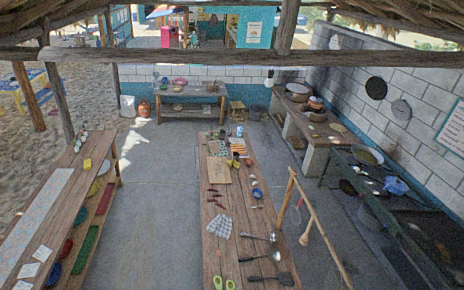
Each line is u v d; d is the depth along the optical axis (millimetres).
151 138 4071
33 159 3582
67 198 1949
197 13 10372
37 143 3930
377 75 2762
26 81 3795
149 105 4656
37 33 2216
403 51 1197
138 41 10412
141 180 3219
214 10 5721
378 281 2158
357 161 2688
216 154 2603
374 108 2864
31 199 1938
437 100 2132
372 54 1182
